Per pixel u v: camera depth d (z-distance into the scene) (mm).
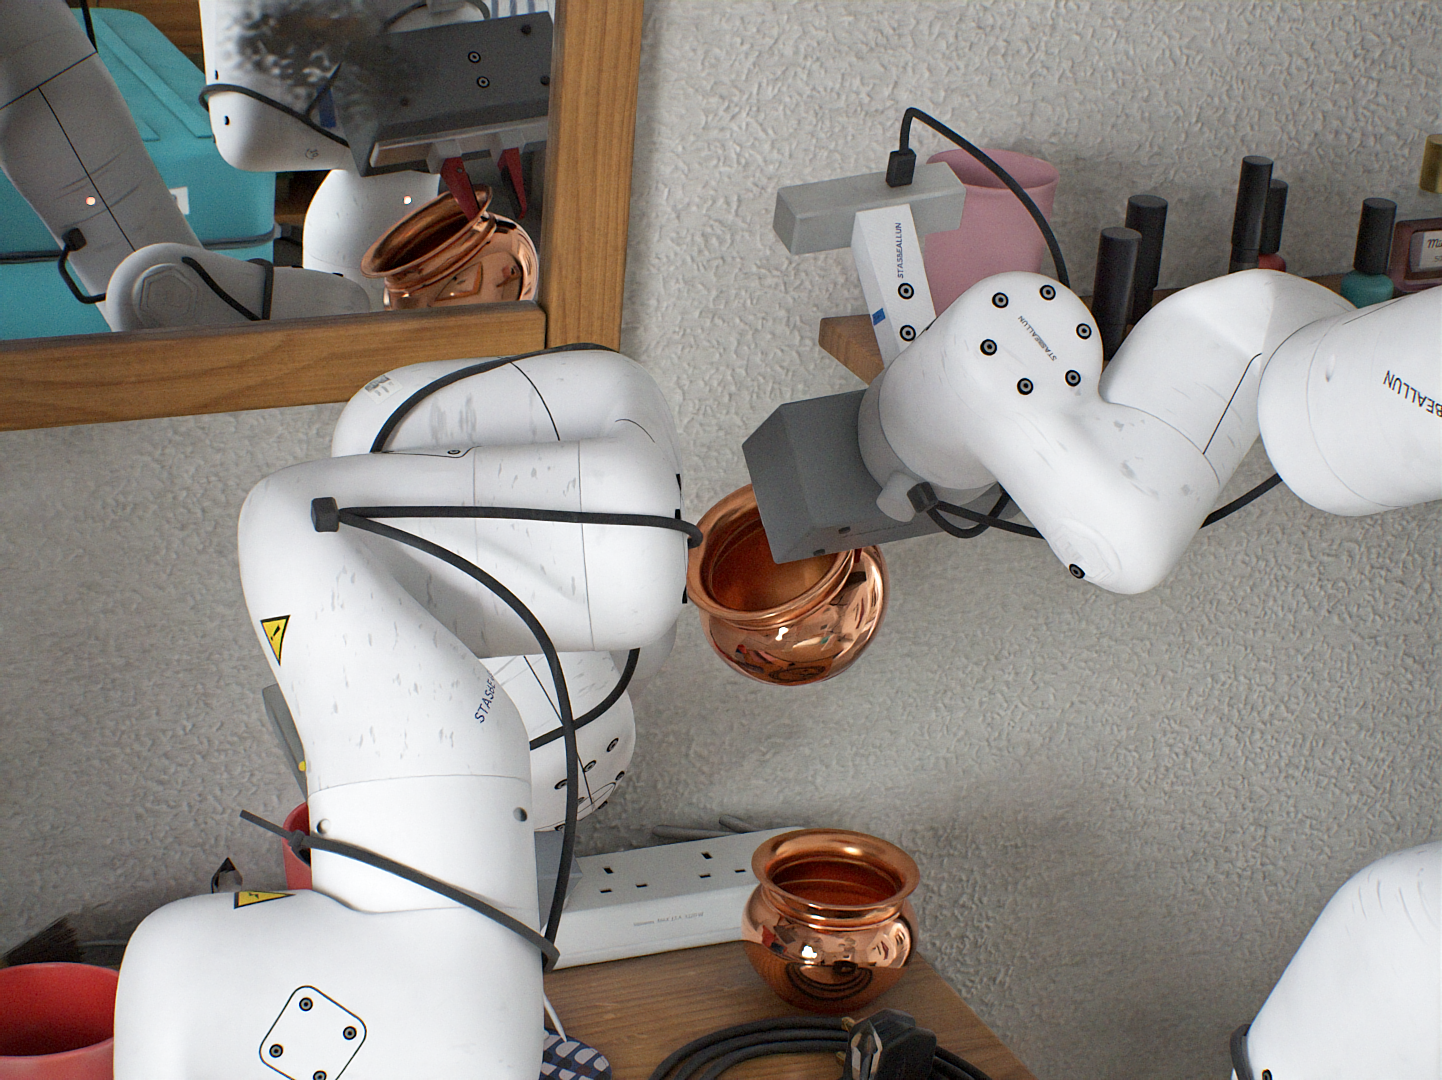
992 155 2170
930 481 1800
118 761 2135
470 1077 1420
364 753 1437
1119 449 1718
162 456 2072
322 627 1452
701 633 2262
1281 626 2444
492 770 1444
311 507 1476
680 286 2163
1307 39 2274
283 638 1464
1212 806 2479
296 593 1461
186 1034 1388
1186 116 2260
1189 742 2450
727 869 2233
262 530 1486
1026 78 2204
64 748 2118
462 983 1418
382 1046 1406
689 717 2282
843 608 1929
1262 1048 1592
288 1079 1400
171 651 2121
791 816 2342
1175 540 1724
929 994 2188
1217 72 2257
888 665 2328
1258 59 2265
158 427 2064
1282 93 2282
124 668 2113
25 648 2084
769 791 2328
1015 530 1795
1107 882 2468
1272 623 2440
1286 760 2490
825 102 2155
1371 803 2535
